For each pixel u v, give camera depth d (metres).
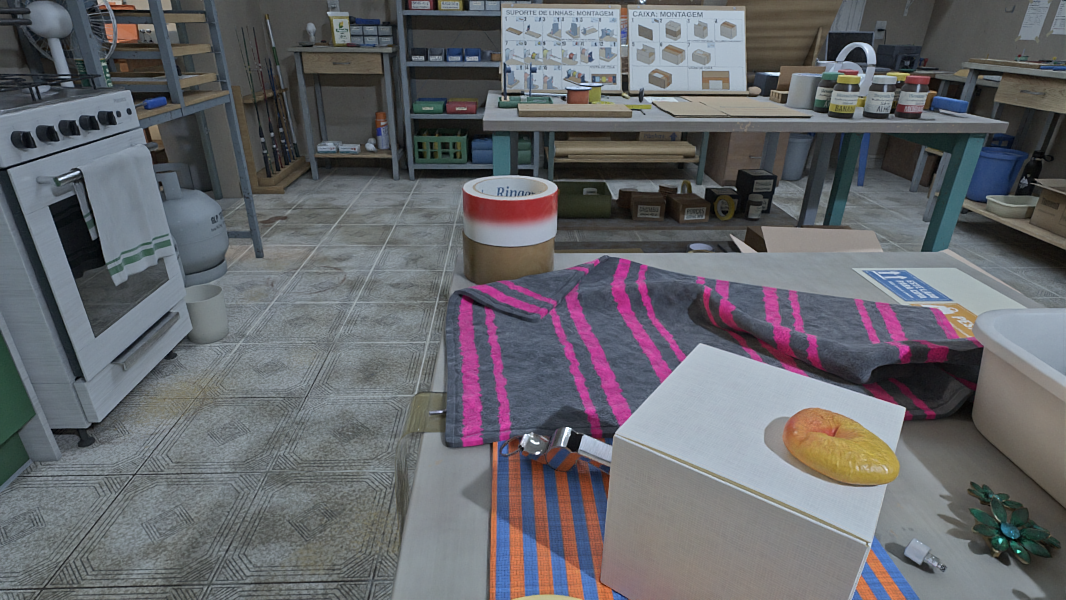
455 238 3.102
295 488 1.459
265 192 3.820
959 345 0.462
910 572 0.305
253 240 2.782
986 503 0.332
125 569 1.242
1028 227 2.793
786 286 0.629
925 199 3.871
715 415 0.266
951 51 4.015
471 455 0.383
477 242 0.603
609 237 3.141
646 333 0.523
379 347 2.080
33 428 1.490
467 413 0.412
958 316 0.567
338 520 1.369
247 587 1.207
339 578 1.228
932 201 3.376
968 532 0.329
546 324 0.537
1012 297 0.610
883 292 0.618
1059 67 2.625
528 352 0.488
